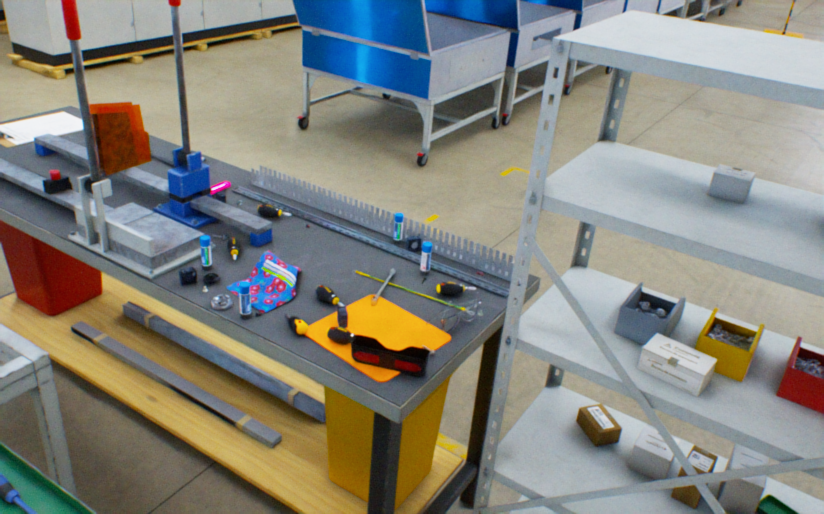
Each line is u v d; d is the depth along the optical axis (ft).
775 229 4.492
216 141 16.721
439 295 6.247
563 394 6.800
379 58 15.856
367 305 6.008
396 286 6.308
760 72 3.856
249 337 5.608
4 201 7.191
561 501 5.581
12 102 17.962
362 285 6.298
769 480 6.043
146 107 18.403
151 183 7.347
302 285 6.226
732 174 4.809
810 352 5.222
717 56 4.128
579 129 19.452
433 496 7.157
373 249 6.883
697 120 20.917
